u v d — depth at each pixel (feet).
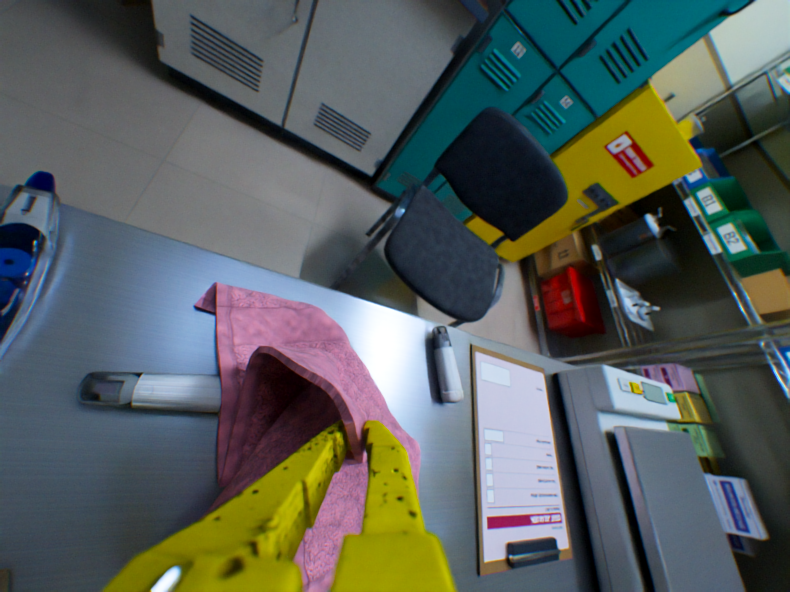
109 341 0.579
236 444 0.580
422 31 3.070
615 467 1.136
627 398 1.255
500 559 0.885
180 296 0.675
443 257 3.286
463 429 1.000
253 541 0.190
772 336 3.339
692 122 3.969
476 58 3.180
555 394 1.385
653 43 2.936
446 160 3.354
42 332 0.531
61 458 0.491
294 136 4.554
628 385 1.284
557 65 3.181
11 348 0.503
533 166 3.217
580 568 1.071
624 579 0.999
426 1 2.849
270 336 0.706
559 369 1.485
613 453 1.165
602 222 5.951
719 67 4.191
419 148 4.252
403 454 0.284
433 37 3.111
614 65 3.138
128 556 0.493
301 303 0.772
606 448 1.159
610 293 5.021
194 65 3.515
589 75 3.244
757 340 3.421
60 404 0.512
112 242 0.639
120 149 3.207
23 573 0.429
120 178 3.106
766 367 4.234
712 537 1.214
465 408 1.039
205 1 2.955
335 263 4.268
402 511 0.216
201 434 0.607
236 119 4.205
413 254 3.044
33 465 0.471
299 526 0.248
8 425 0.471
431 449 0.901
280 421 0.581
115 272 0.623
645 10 2.714
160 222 3.173
